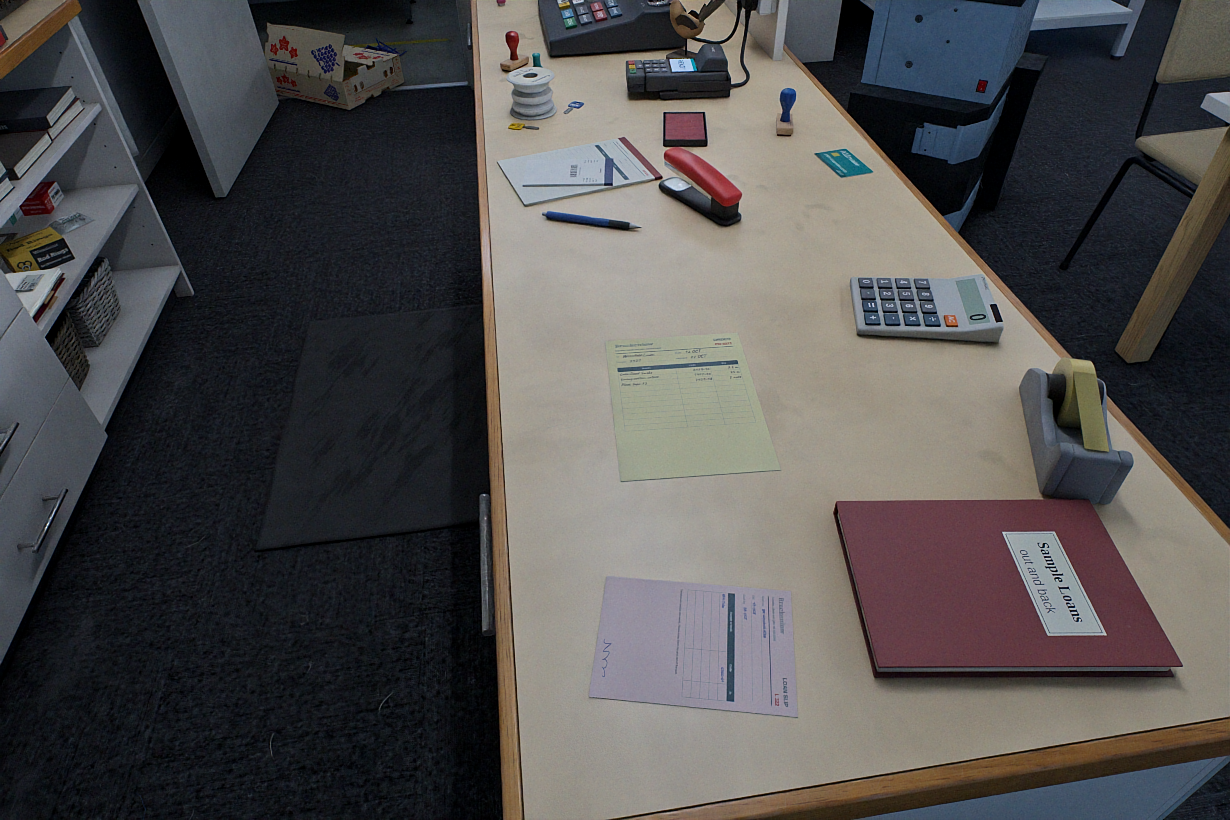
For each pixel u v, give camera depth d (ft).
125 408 7.208
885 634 1.912
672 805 1.681
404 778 4.709
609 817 1.666
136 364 7.498
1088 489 2.227
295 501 6.310
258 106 11.559
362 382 7.380
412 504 6.261
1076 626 1.916
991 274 3.143
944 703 1.835
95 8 9.864
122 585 5.777
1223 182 6.128
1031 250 8.863
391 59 12.670
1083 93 12.125
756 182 3.760
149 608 5.626
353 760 4.795
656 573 2.121
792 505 2.285
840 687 1.870
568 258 3.297
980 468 2.376
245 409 7.172
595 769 1.741
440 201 10.008
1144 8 15.100
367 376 7.443
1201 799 4.525
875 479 2.352
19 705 5.104
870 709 1.828
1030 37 14.037
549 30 5.130
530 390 2.683
